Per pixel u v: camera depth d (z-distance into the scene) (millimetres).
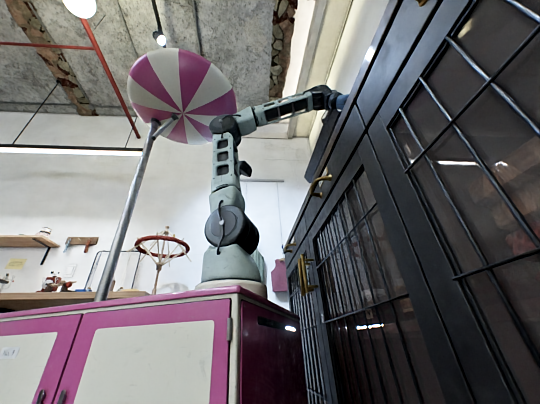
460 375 270
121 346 433
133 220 2512
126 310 471
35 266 2193
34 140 3010
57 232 2383
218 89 1223
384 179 420
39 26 2404
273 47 2627
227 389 343
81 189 2672
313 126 3172
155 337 419
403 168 370
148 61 1110
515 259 217
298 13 2384
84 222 2461
